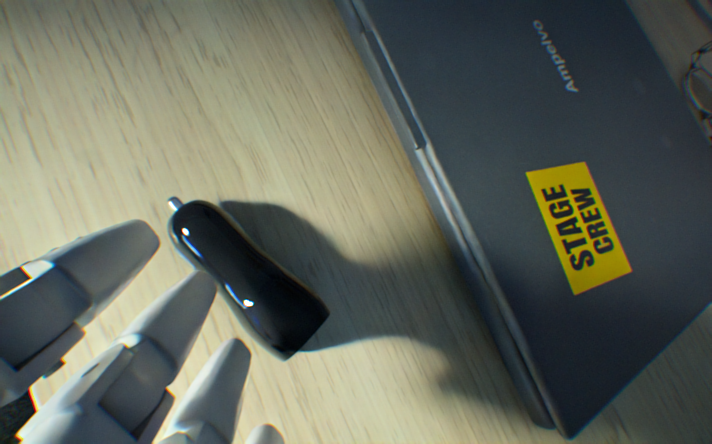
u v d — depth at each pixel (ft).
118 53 0.466
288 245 0.475
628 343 0.534
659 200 0.666
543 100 0.625
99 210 0.408
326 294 0.475
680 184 0.707
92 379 0.182
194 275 0.310
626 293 0.563
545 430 0.536
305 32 0.585
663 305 0.586
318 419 0.429
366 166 0.554
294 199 0.496
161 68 0.481
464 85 0.563
